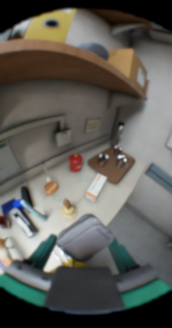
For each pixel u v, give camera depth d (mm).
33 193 410
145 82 354
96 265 561
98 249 77
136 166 690
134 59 175
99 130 766
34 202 373
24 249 179
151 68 321
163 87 363
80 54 78
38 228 281
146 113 602
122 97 525
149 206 940
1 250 80
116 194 478
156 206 851
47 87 276
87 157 698
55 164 581
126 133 843
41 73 154
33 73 136
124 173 605
